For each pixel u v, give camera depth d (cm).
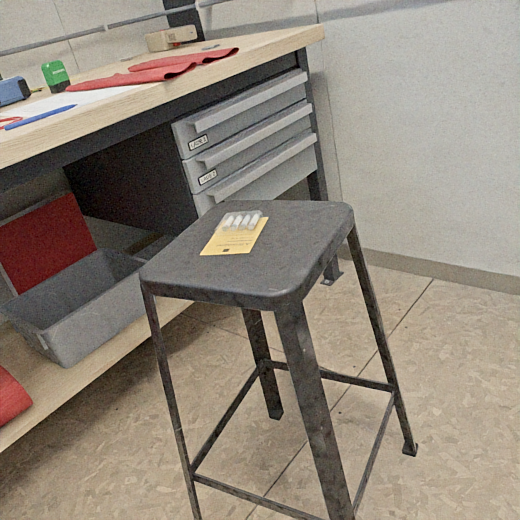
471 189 141.3
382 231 169.7
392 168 154.5
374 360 137.8
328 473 71.5
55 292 143.3
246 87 125.8
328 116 159.8
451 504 98.3
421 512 98.2
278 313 61.4
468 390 122.0
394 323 149.7
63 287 145.0
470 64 124.6
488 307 147.2
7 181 85.1
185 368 151.7
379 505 101.2
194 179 115.3
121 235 185.4
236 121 122.4
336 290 171.3
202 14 171.7
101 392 150.1
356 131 156.0
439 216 152.5
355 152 160.3
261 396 134.8
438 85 132.3
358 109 151.5
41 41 147.5
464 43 123.0
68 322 122.1
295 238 71.4
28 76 149.7
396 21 130.8
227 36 169.6
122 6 169.0
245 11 159.7
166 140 112.8
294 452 116.8
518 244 140.7
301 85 139.5
